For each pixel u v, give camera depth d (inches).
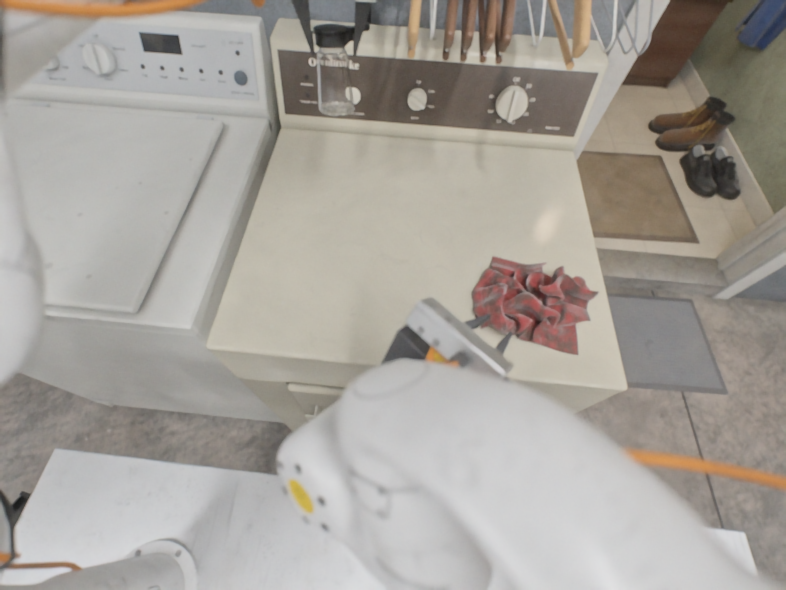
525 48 30.28
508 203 30.99
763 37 73.46
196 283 26.71
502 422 5.86
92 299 24.96
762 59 74.51
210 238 28.68
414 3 19.62
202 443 55.05
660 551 4.56
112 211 28.69
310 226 29.43
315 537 21.40
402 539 7.48
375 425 6.82
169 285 26.59
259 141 34.25
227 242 29.48
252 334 24.87
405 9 34.51
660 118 83.55
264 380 30.09
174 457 54.06
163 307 25.73
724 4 77.68
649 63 88.66
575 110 31.96
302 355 24.26
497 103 31.52
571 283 25.72
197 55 33.04
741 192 75.87
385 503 7.34
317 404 33.15
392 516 7.38
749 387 60.67
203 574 20.47
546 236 29.36
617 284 68.88
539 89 31.14
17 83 8.04
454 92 31.83
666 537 4.70
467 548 7.75
